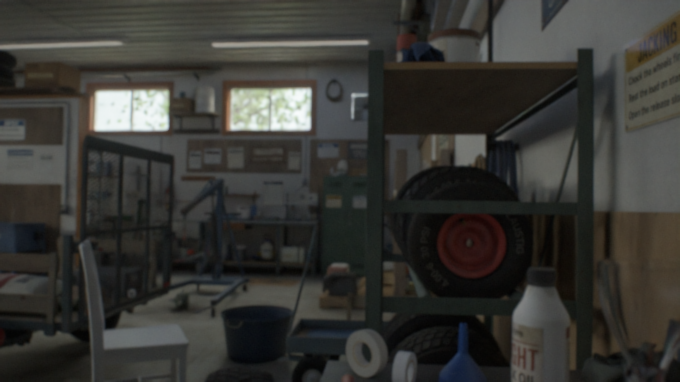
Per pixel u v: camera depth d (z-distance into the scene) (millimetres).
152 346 2442
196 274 8100
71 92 6068
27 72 5906
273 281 7546
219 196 6590
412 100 1602
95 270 2690
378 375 814
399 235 1479
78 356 3690
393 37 7434
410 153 8621
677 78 927
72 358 3638
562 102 1569
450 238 1339
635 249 1073
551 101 1479
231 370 1702
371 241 1232
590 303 1182
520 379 596
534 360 584
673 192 945
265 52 8300
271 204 8818
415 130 2227
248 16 6696
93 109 9251
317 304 5856
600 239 1254
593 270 1294
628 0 1129
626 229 1116
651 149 1028
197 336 4339
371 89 1241
